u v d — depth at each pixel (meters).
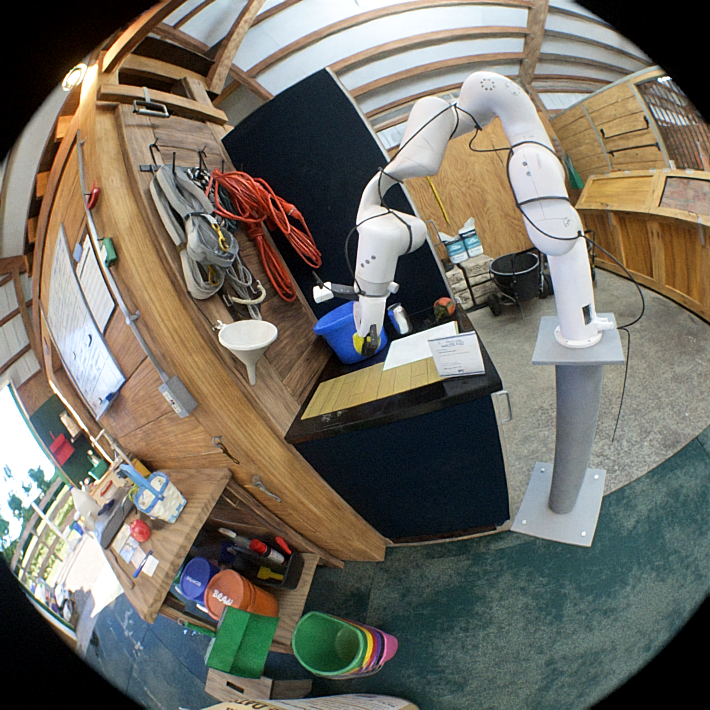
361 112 0.661
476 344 0.512
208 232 0.490
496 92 0.219
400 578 0.871
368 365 0.872
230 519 1.084
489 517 0.809
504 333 2.222
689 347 0.744
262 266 0.872
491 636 0.458
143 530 0.480
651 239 1.096
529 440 1.189
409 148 0.342
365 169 0.789
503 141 2.465
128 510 0.676
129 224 0.400
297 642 0.452
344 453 0.709
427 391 0.593
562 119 1.709
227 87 1.328
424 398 0.576
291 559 0.821
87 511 0.612
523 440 1.213
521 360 1.783
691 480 0.340
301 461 0.779
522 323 2.204
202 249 0.465
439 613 0.647
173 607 0.311
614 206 1.414
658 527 0.358
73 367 0.762
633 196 1.133
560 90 1.571
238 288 0.679
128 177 0.370
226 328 0.592
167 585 0.333
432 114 0.290
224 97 1.413
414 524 0.892
